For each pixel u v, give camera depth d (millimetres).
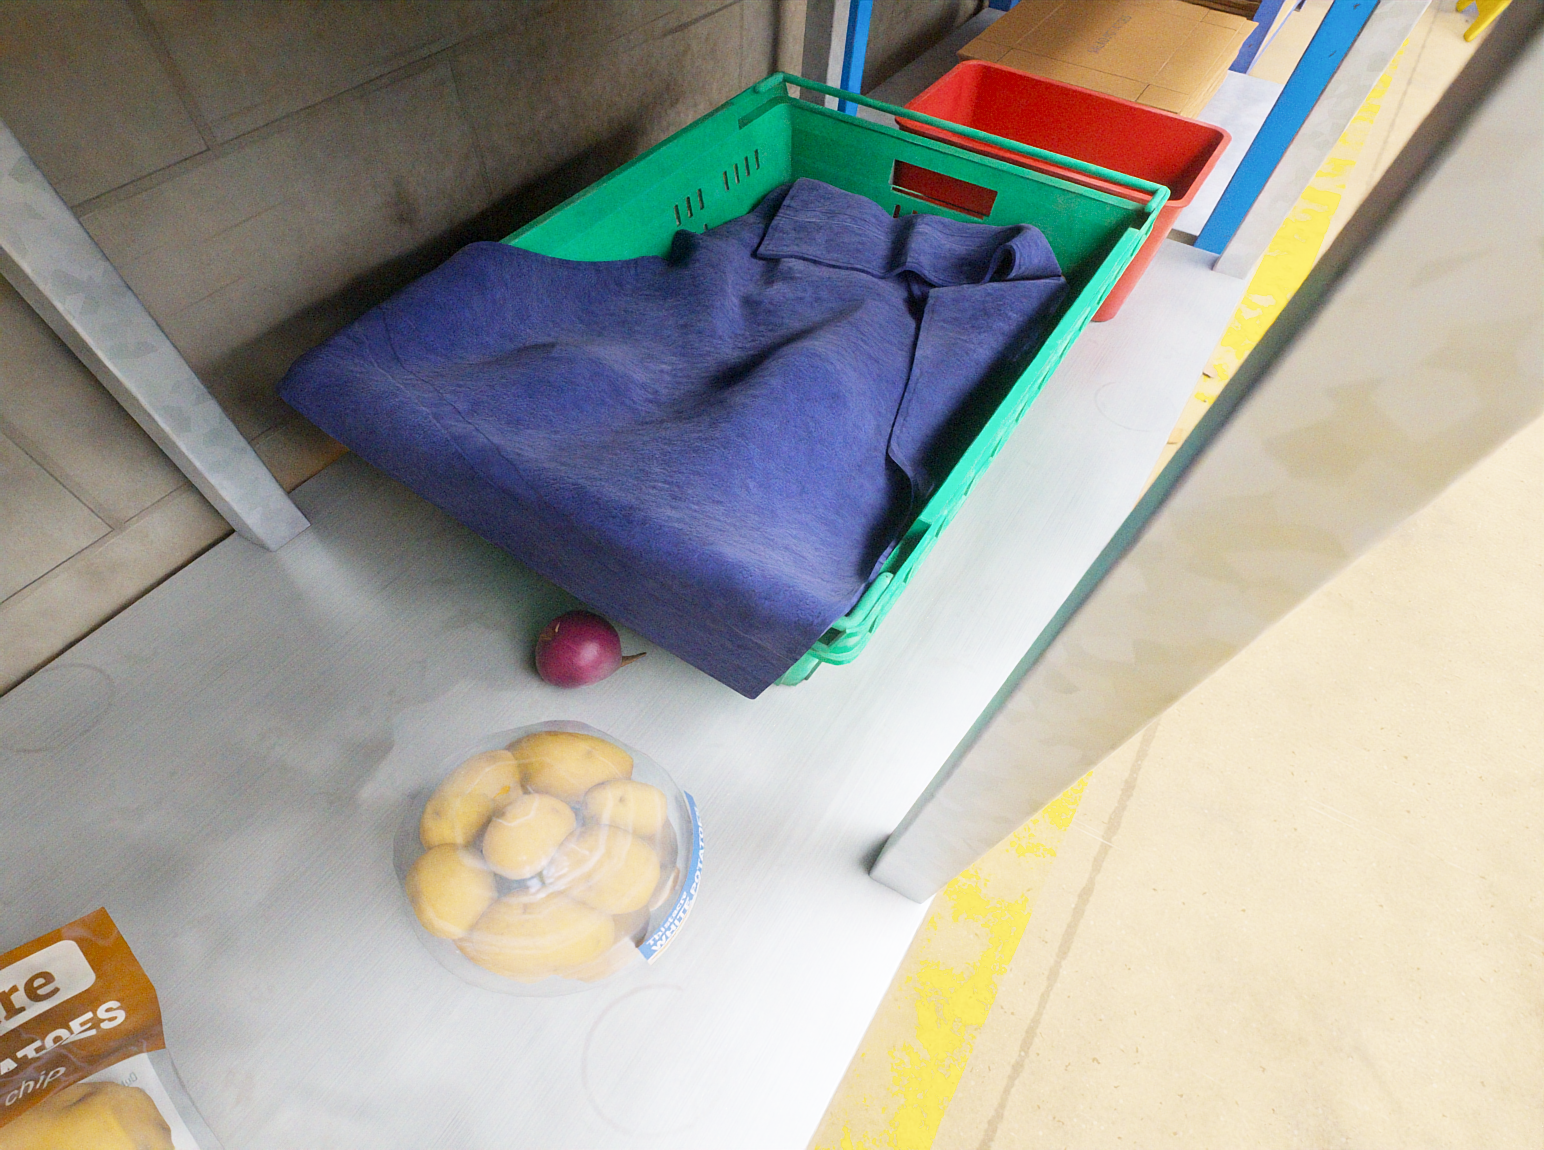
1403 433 141
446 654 614
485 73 705
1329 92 804
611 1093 457
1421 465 144
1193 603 198
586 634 565
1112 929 715
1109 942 708
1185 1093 644
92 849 517
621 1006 483
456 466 478
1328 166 1583
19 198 407
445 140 705
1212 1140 627
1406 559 992
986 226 779
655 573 450
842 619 421
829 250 760
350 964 487
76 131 485
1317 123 827
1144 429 811
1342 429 146
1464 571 987
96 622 655
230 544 661
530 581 658
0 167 395
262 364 665
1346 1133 635
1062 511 739
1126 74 1142
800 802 563
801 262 751
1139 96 1111
